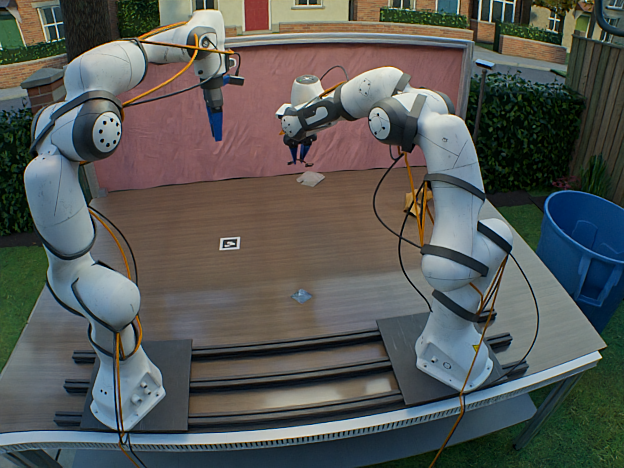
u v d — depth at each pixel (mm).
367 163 1997
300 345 1057
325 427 880
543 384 978
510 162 3257
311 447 1313
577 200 1832
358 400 910
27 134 2489
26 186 542
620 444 1394
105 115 571
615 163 2736
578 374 1103
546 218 1652
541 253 1714
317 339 1080
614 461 1337
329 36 1571
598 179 2568
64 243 602
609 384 1662
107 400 783
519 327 1124
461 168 754
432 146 772
